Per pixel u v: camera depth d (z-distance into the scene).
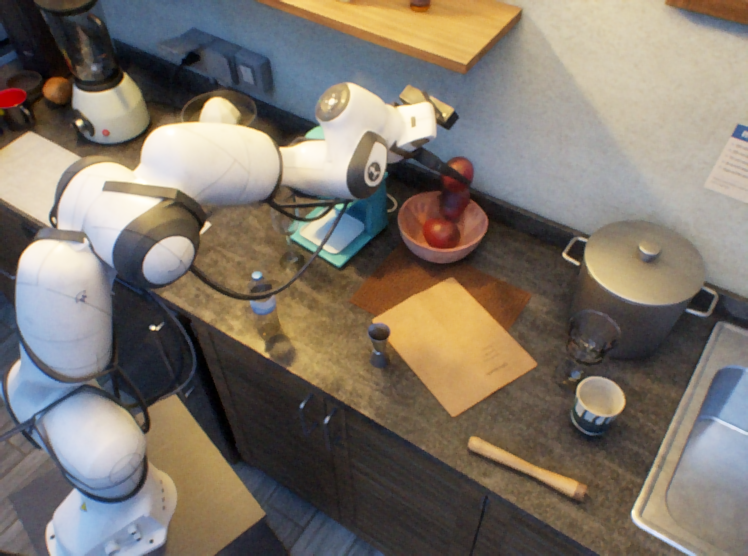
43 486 1.274
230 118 1.561
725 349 1.377
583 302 1.328
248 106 1.632
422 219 1.589
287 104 1.807
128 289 1.589
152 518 1.166
